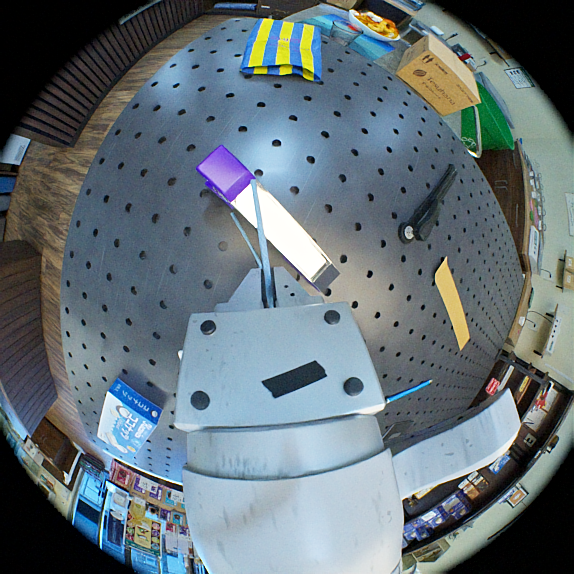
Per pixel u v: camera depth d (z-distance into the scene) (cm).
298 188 24.0
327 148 23.2
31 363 54.0
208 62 14.8
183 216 21.7
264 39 14.3
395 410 40.1
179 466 31.9
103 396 24.0
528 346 70.9
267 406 5.0
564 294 41.0
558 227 44.8
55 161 50.5
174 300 23.9
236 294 10.5
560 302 45.0
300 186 23.9
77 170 65.7
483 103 39.5
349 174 24.7
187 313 24.7
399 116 24.1
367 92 21.3
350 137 23.2
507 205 82.2
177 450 30.3
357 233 27.0
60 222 71.3
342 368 5.9
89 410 23.6
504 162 77.3
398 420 42.1
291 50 15.6
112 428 21.6
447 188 26.9
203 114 18.4
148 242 21.4
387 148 25.3
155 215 21.3
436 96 28.5
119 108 61.2
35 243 62.5
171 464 31.4
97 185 16.8
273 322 7.2
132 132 16.2
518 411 55.2
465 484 48.1
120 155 16.8
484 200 32.2
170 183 21.0
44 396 63.8
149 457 30.1
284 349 6.4
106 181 17.2
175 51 52.3
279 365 6.0
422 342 35.6
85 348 21.7
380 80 20.6
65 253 17.4
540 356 55.6
